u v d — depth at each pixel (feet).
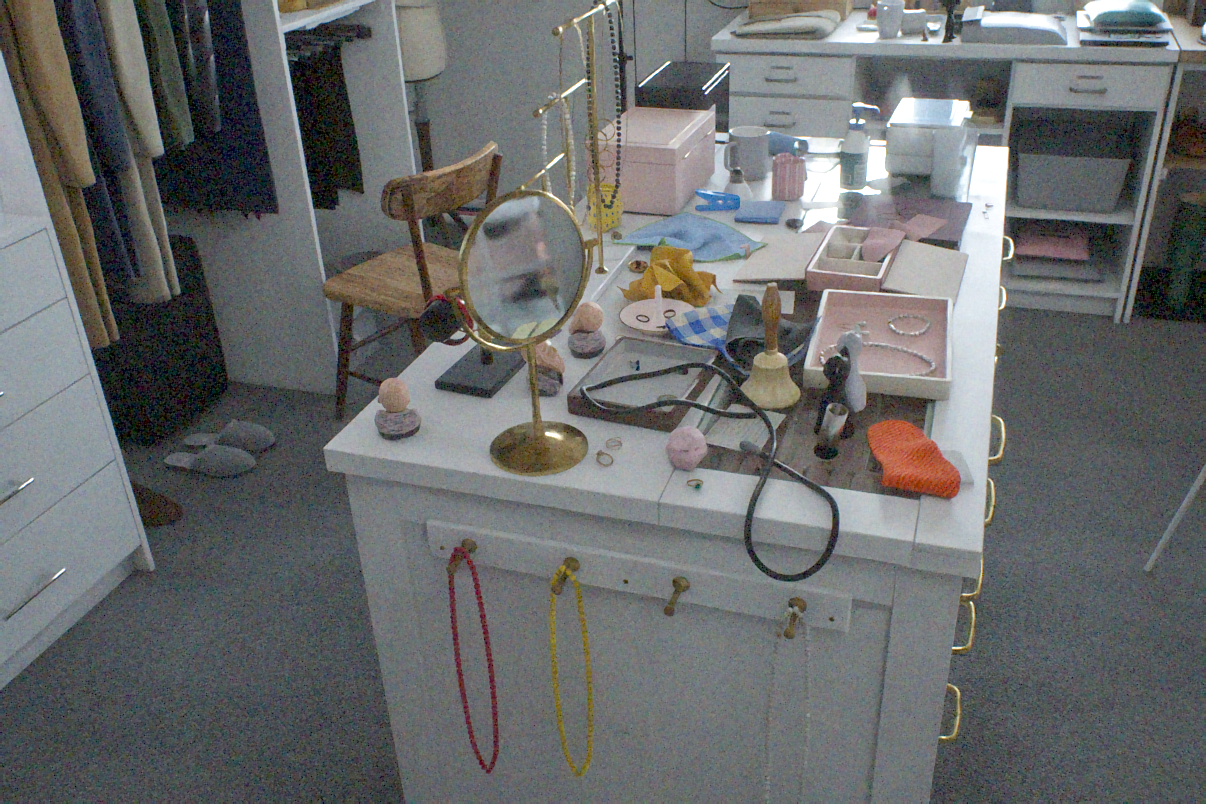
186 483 10.013
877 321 5.369
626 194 6.860
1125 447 9.854
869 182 7.171
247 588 8.631
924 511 4.005
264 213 9.948
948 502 4.048
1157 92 10.777
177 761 7.095
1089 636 7.741
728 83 8.076
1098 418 10.311
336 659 7.872
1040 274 12.222
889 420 4.548
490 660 4.762
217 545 9.151
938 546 3.829
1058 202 11.782
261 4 9.491
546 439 4.442
